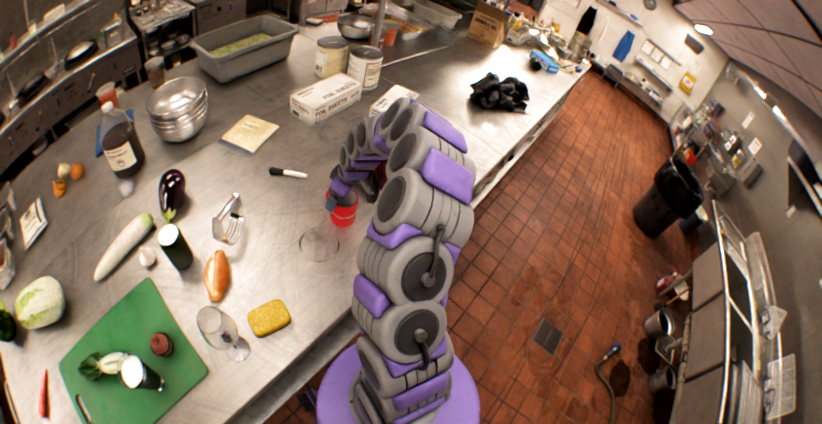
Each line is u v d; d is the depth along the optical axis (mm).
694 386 1130
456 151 419
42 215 588
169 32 2382
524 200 2635
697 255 2787
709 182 2946
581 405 1624
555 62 2554
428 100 1528
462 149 439
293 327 755
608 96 5275
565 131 3644
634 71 5474
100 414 397
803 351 600
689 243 3069
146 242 752
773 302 1159
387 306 355
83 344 481
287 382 1202
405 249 345
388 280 342
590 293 2198
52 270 543
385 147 554
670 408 1649
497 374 1684
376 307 351
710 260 1698
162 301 663
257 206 942
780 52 959
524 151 2650
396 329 349
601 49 5731
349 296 847
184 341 627
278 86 1348
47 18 887
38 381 317
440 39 2130
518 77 2037
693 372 1221
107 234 711
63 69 1331
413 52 1863
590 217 2745
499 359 1745
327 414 517
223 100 1214
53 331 445
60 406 330
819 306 589
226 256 816
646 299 2300
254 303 762
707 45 3828
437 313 375
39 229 561
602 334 1990
